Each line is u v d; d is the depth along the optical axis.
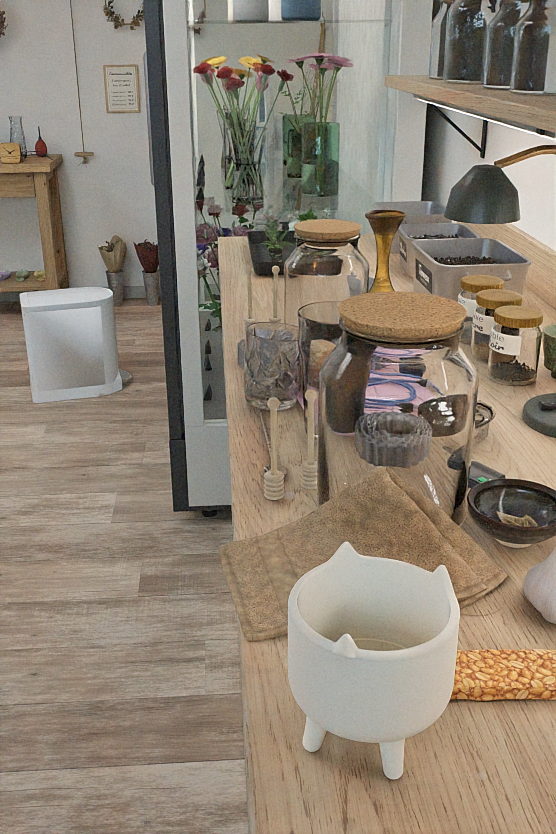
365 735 0.528
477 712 0.613
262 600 0.728
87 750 1.799
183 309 2.350
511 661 0.640
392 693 0.514
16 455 3.076
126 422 3.334
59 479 2.907
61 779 1.728
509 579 0.762
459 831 0.520
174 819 1.638
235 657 2.068
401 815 0.532
